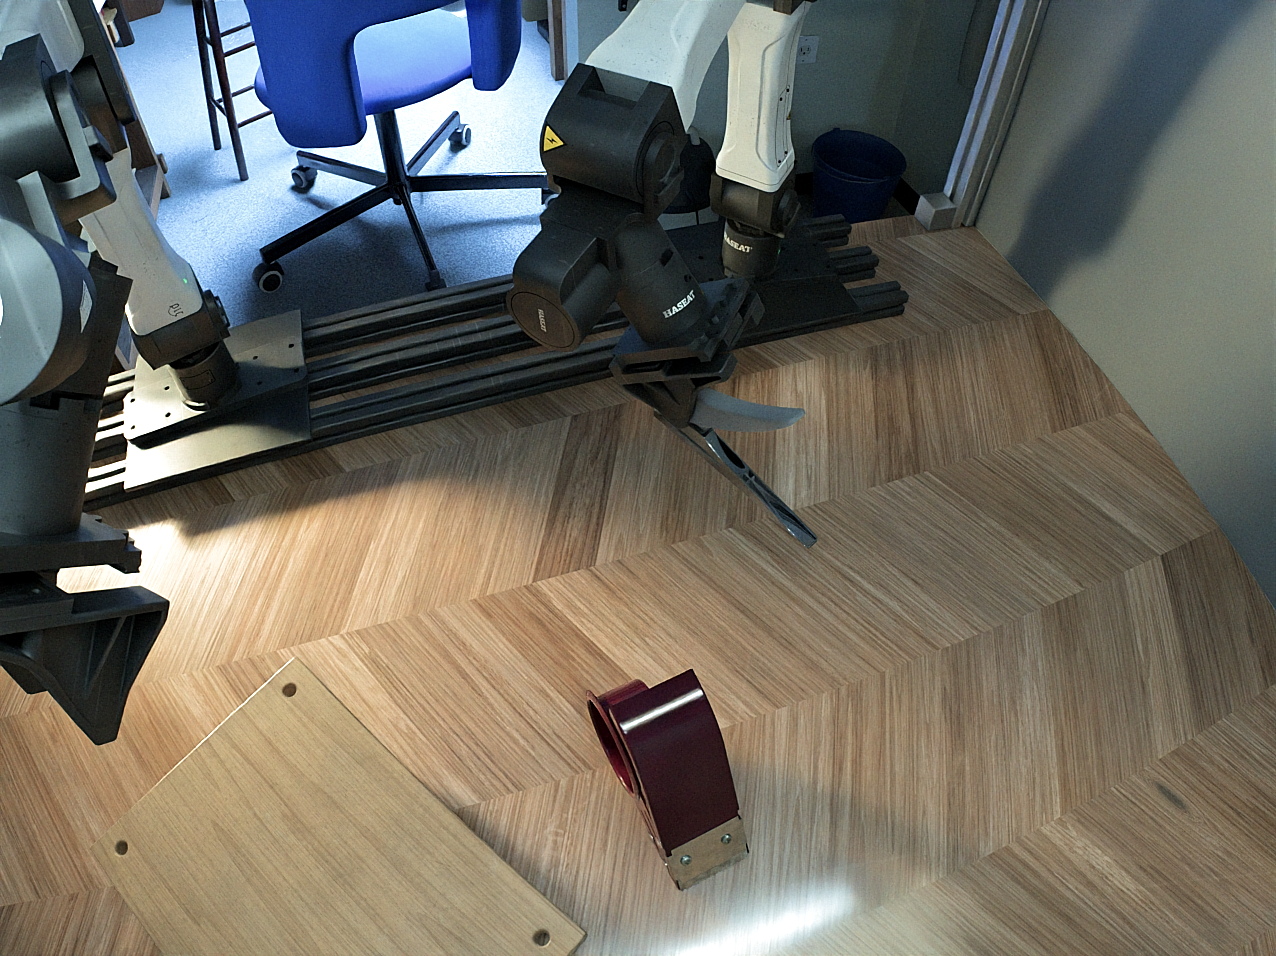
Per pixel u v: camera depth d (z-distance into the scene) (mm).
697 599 673
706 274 849
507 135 2563
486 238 2218
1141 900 507
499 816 566
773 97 628
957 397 810
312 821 507
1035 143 832
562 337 501
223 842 495
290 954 453
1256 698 599
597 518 721
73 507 274
